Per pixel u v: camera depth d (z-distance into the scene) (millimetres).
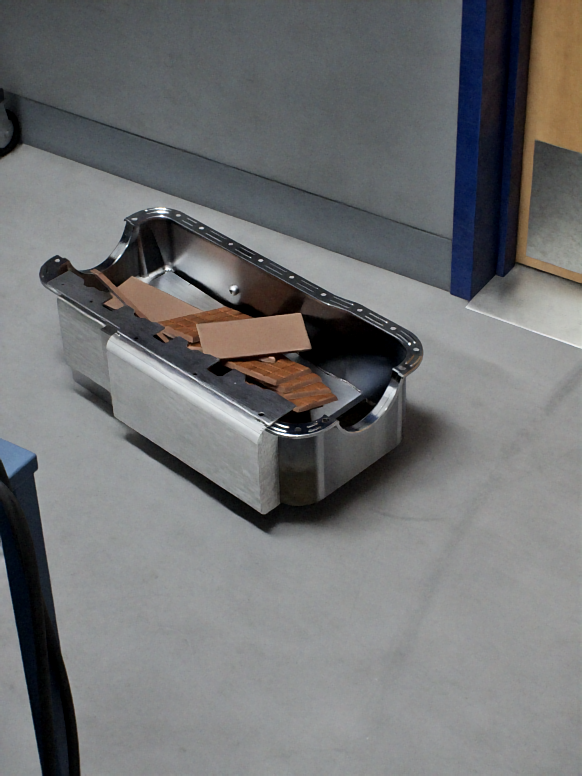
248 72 2829
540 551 2359
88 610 2291
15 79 3159
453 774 2067
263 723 2134
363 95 2719
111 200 3075
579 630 2244
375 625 2258
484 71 2556
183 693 2175
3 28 3102
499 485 2465
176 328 2530
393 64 2652
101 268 2664
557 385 2639
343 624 2261
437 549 2366
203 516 2428
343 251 2919
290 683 2184
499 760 2082
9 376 2686
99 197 3084
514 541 2375
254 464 2313
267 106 2846
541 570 2330
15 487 1577
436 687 2173
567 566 2335
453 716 2136
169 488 2475
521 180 2781
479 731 2117
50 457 2534
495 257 2838
